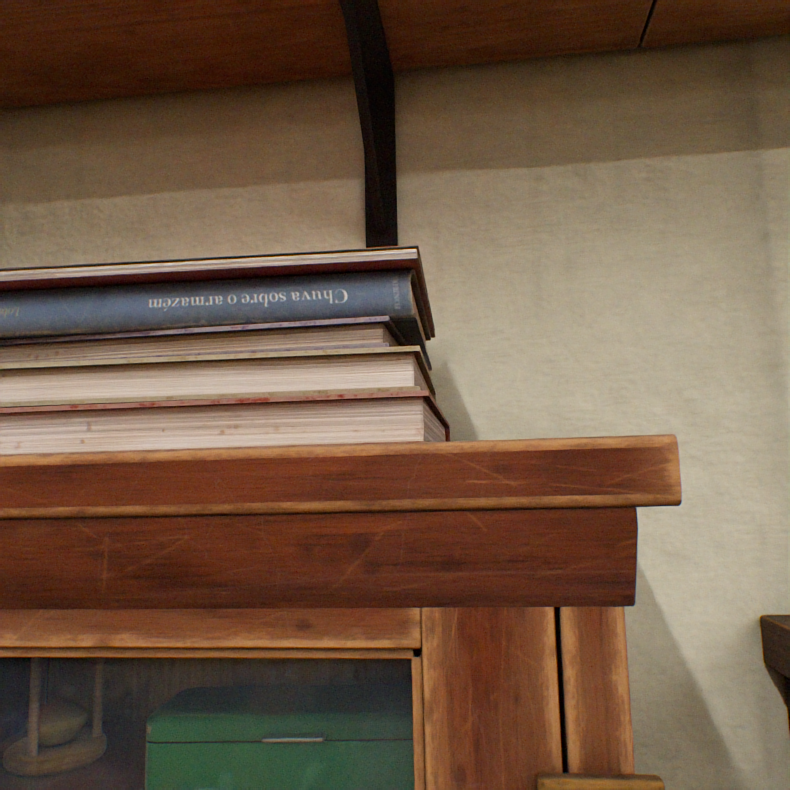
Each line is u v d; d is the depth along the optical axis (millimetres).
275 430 336
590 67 538
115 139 578
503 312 521
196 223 560
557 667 309
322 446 293
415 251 332
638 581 485
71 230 572
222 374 346
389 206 535
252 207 556
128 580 305
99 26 484
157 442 342
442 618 294
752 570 477
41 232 575
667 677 474
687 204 515
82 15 473
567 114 535
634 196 521
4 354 373
